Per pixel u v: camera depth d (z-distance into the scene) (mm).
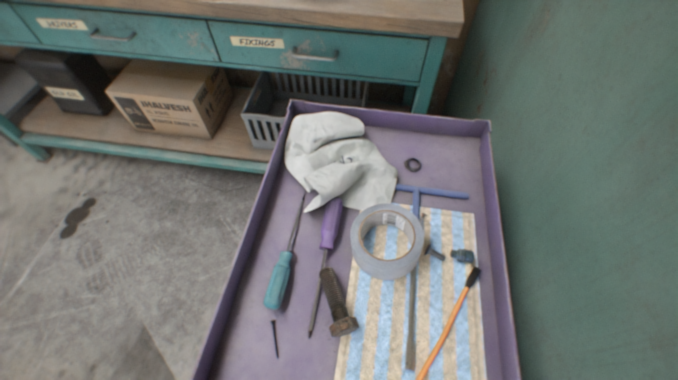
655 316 318
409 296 473
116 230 1354
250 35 821
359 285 485
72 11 845
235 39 837
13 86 1658
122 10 821
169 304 1186
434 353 427
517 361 392
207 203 1428
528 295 561
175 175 1514
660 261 320
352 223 548
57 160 1564
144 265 1269
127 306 1182
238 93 1566
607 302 382
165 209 1411
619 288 367
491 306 472
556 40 579
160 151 1387
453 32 712
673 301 302
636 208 358
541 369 495
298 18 741
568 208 480
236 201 1433
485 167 591
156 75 1297
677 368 290
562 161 511
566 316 452
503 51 844
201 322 1151
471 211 561
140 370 1066
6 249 1307
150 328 1140
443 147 643
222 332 451
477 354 433
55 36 922
